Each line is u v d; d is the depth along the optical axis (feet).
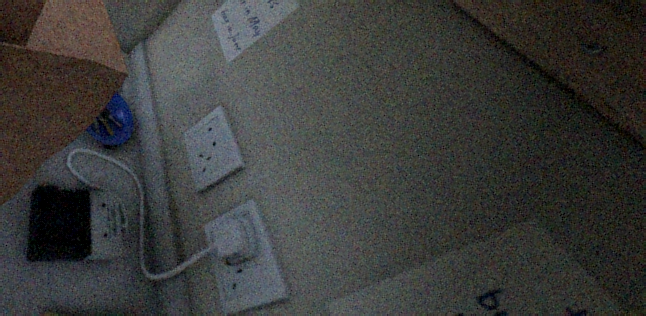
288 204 1.123
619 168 0.632
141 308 1.337
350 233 0.948
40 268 1.242
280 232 1.111
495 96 0.806
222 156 1.397
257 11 1.564
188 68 1.848
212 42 1.758
